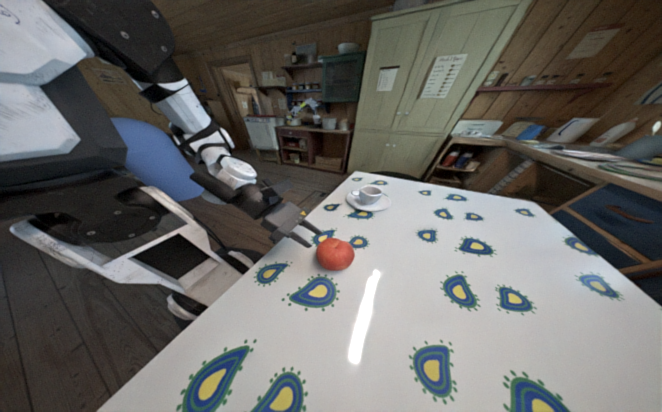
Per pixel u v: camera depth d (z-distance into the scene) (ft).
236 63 8.045
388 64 4.447
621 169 2.091
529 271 1.060
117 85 8.407
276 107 8.602
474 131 5.075
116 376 1.944
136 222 0.962
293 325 0.786
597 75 3.929
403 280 0.997
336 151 8.804
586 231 2.082
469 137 4.637
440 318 0.817
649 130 3.098
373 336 0.750
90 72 7.593
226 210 5.116
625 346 0.725
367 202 1.685
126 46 0.729
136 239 3.962
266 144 8.385
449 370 0.654
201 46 7.738
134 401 0.579
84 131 0.657
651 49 3.441
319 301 0.884
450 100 4.383
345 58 5.115
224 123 10.777
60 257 0.772
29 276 3.077
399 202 1.835
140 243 3.846
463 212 1.666
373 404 0.577
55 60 0.526
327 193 6.201
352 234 1.360
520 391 0.607
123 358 2.084
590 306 0.873
